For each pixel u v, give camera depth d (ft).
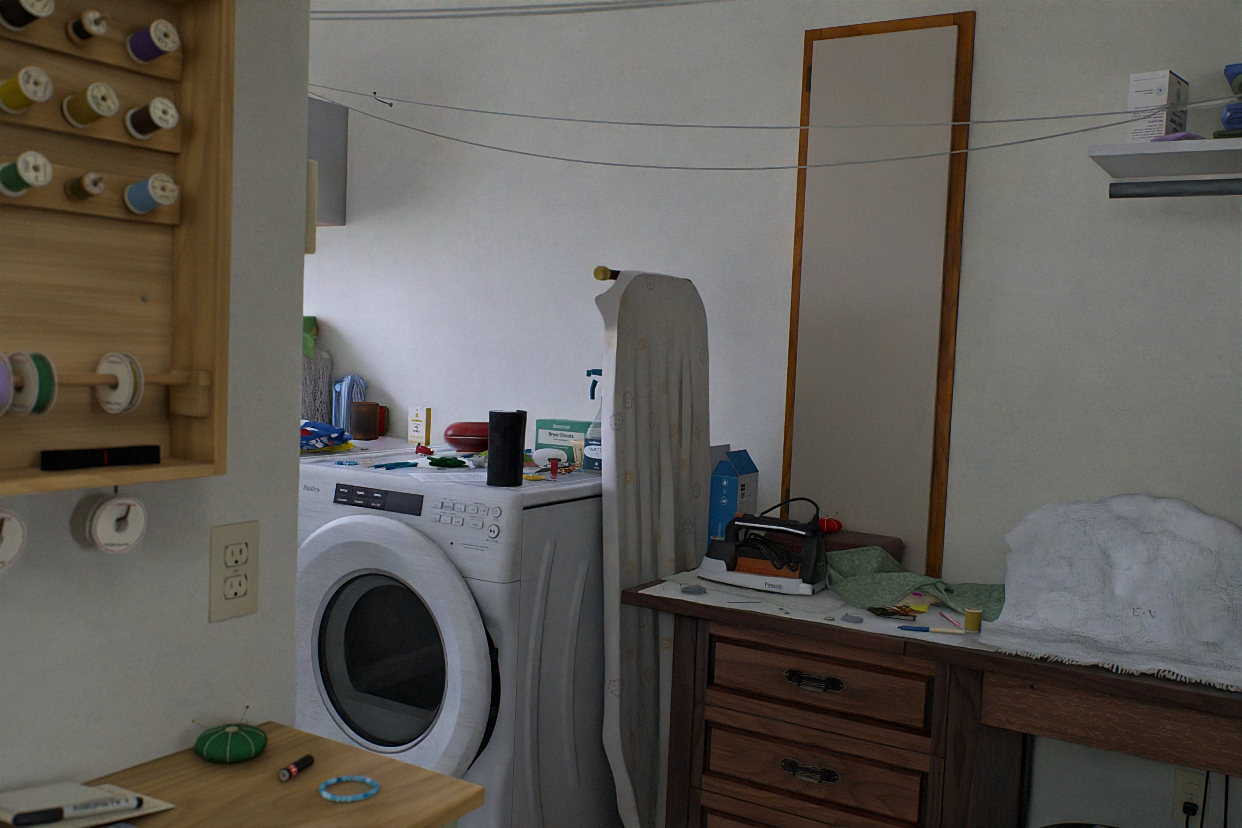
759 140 9.757
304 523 8.841
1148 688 6.334
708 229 10.043
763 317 9.790
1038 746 8.693
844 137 9.234
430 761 8.008
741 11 9.808
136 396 3.782
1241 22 7.827
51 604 3.832
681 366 9.359
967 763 6.945
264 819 3.727
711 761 7.892
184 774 4.071
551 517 8.226
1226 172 7.847
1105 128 8.304
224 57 3.941
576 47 10.717
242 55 4.338
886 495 9.143
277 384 4.593
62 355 3.780
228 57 3.955
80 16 3.711
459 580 7.871
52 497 3.809
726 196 9.939
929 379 8.929
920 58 8.887
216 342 4.001
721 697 7.833
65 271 3.768
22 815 3.394
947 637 7.157
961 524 8.948
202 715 4.392
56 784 3.829
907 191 8.974
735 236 9.906
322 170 12.039
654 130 10.300
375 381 12.216
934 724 7.052
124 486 4.036
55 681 3.864
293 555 4.728
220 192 3.968
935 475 8.985
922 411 8.967
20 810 3.512
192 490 4.281
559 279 10.905
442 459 9.192
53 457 3.636
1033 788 8.723
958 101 8.798
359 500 8.549
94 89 3.608
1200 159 7.398
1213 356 7.981
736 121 9.866
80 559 3.911
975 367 8.852
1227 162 7.465
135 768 4.107
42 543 3.790
